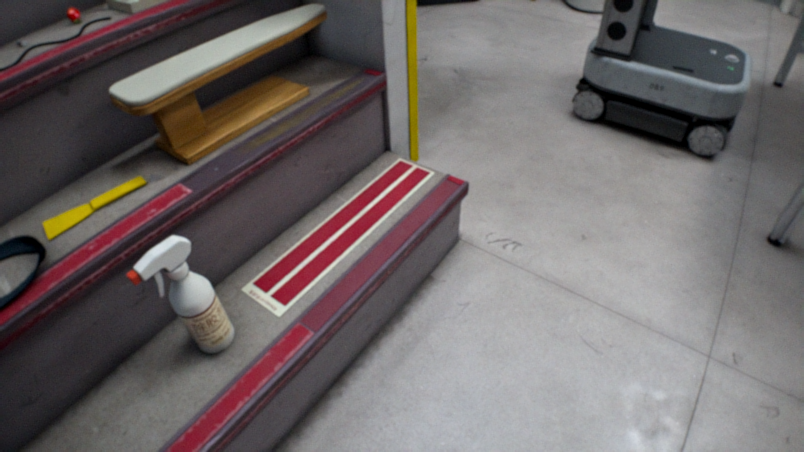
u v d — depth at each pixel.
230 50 0.821
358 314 0.928
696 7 2.648
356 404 0.928
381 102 1.110
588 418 0.880
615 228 1.265
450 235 1.185
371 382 0.963
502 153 1.553
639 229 1.258
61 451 0.650
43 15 0.832
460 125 1.697
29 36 0.807
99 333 0.713
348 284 0.874
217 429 0.675
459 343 1.022
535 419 0.887
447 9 2.654
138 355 0.781
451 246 1.224
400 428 0.888
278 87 0.993
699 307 1.054
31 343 0.617
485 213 1.335
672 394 0.901
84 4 0.890
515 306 1.089
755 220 1.260
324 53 1.144
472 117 1.735
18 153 0.707
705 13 2.568
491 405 0.913
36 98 0.699
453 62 2.103
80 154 0.799
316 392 0.911
